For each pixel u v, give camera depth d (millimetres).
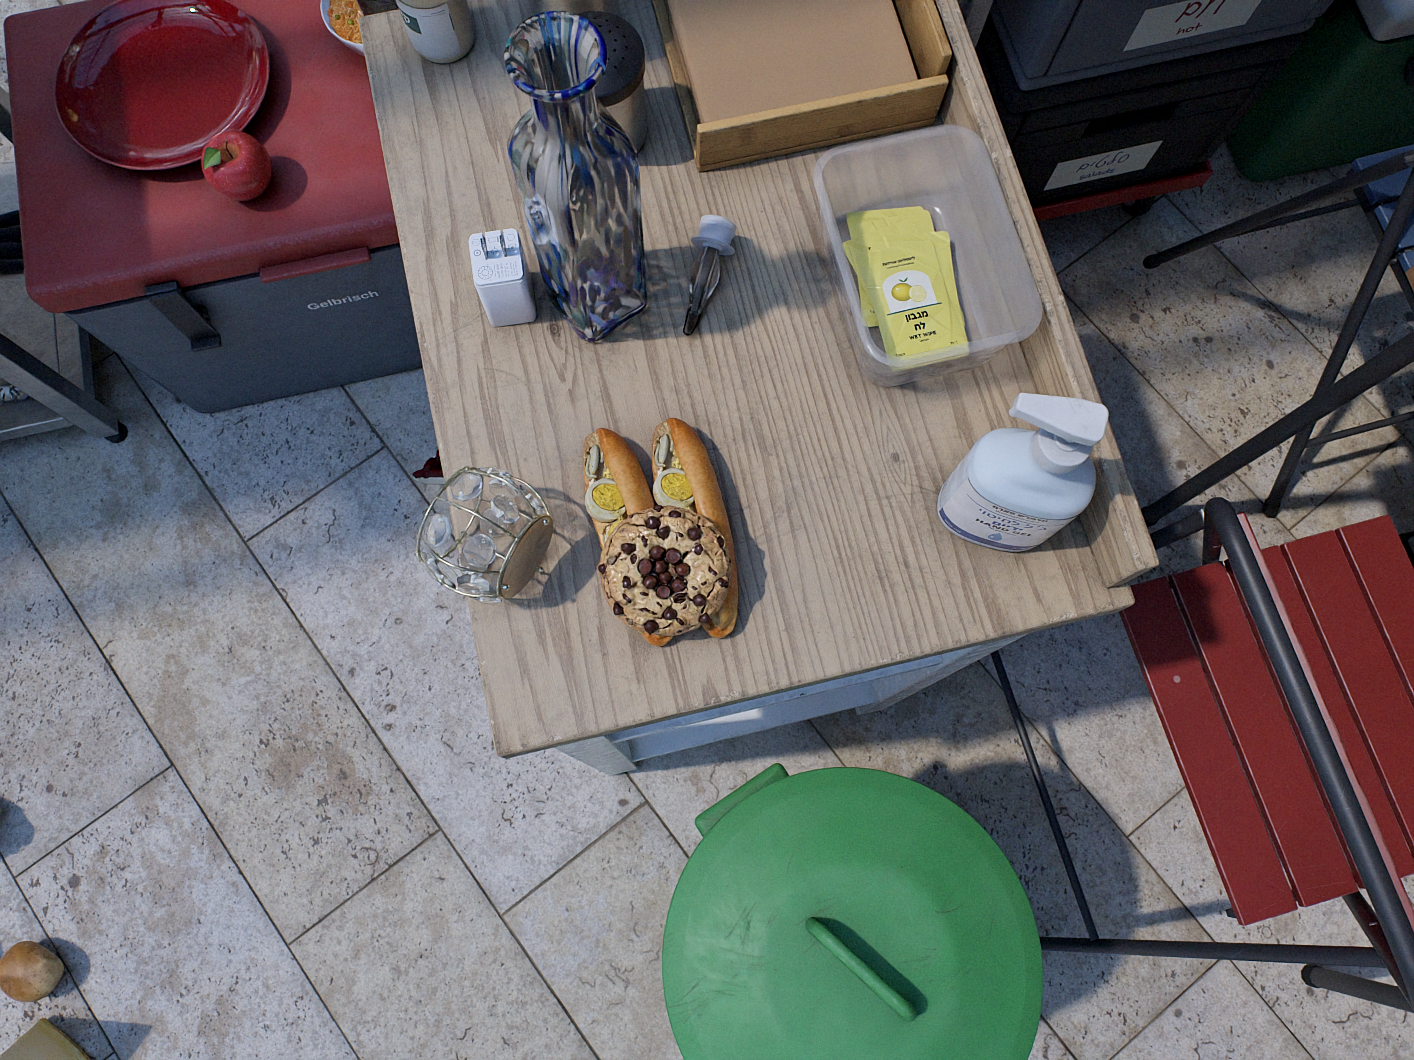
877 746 1584
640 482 711
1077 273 1787
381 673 1607
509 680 708
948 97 797
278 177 1326
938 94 783
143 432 1704
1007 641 949
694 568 673
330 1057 1470
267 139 1340
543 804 1559
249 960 1502
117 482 1682
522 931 1514
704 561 674
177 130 1331
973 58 765
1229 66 1388
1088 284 1782
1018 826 1555
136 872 1532
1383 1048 1481
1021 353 771
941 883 969
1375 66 1535
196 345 1426
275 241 1306
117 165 1295
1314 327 1764
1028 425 757
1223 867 1111
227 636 1620
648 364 767
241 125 1315
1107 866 1542
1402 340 1061
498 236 722
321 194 1320
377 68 830
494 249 720
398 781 1567
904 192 805
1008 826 1555
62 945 1506
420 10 772
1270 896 1104
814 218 798
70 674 1604
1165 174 1634
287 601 1635
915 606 723
